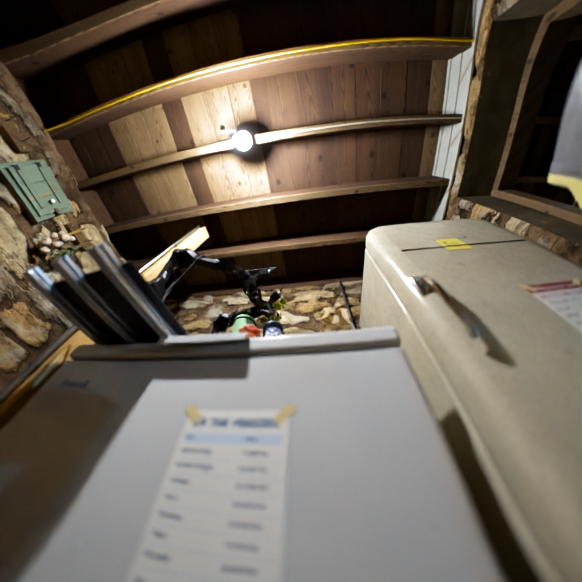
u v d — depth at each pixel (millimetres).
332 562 190
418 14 918
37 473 281
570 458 198
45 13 895
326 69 1131
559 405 247
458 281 539
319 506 238
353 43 888
